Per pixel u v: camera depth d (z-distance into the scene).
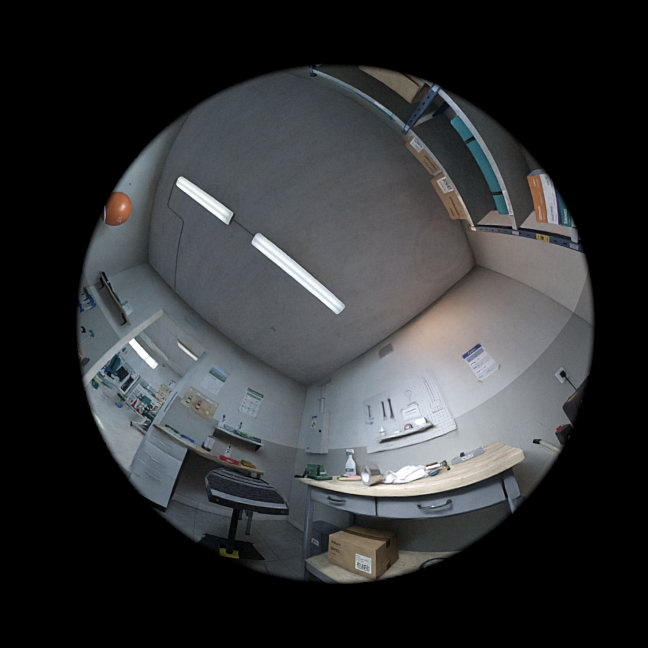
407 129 0.238
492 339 0.687
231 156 0.525
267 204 0.932
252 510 0.187
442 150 0.267
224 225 0.994
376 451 0.885
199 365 1.335
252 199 0.880
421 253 1.170
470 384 0.687
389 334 1.807
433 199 0.817
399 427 0.914
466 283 1.161
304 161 0.697
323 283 1.430
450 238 1.017
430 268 1.251
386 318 1.659
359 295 1.497
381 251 1.206
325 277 1.390
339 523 0.445
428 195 0.804
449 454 0.487
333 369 2.284
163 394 2.622
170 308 1.259
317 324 1.744
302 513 0.652
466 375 0.754
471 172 0.293
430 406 0.839
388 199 0.899
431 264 1.223
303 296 1.523
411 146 0.373
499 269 0.767
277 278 1.397
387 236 1.114
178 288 1.391
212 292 1.473
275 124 0.383
